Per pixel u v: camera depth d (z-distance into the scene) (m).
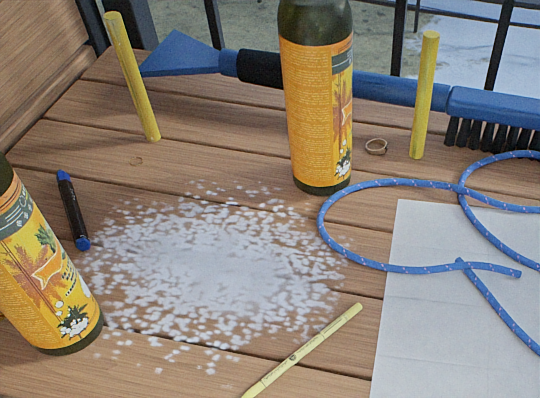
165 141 0.511
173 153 0.501
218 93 0.556
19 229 0.292
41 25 0.544
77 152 0.499
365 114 0.541
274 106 0.546
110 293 0.408
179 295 0.408
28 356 0.376
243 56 0.499
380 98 0.495
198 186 0.477
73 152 0.499
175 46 0.527
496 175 0.492
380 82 0.486
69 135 0.513
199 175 0.485
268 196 0.471
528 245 0.444
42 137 0.511
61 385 0.364
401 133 0.524
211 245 0.438
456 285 0.419
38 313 0.334
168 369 0.372
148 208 0.460
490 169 0.497
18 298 0.320
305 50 0.364
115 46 0.436
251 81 0.513
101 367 0.372
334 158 0.439
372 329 0.394
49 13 0.550
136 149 0.503
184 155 0.500
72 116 0.530
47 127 0.519
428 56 0.423
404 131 0.526
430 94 0.452
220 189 0.475
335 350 0.383
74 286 0.346
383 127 0.529
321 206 0.457
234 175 0.486
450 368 0.377
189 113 0.536
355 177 0.487
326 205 0.458
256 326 0.394
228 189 0.475
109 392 0.362
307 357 0.380
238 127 0.525
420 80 0.442
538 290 0.417
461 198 0.465
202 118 0.532
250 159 0.498
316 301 0.407
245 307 0.403
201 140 0.513
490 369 0.377
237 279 0.417
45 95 0.568
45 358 0.375
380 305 0.407
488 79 0.599
